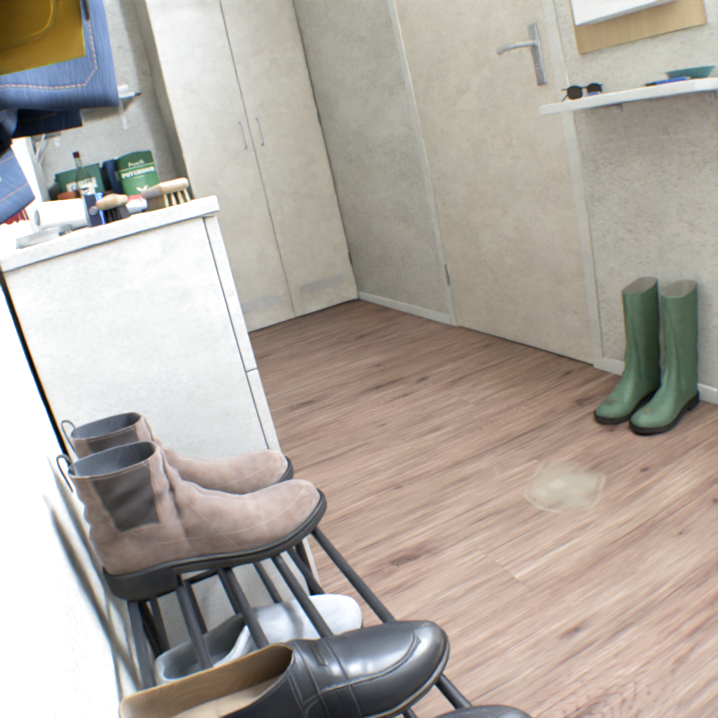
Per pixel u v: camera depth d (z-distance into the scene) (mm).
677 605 962
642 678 843
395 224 2958
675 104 1389
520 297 2252
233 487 765
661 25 1316
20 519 478
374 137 2854
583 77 1625
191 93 3017
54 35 271
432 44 2193
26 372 764
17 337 779
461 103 2170
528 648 965
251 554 656
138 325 847
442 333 2689
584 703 831
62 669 419
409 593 1169
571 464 1476
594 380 1899
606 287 1837
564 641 959
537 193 1977
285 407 2253
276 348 3023
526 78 1827
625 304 1605
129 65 3163
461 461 1615
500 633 1014
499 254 2282
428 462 1649
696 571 1023
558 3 1595
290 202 3356
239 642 659
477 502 1417
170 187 844
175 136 3105
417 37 2260
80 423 839
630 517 1224
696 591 978
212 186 3166
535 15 1688
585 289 1922
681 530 1141
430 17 2141
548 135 1835
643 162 1547
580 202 1808
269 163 3263
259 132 3205
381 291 3355
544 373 2040
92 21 363
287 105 3233
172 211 830
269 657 456
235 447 943
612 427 1596
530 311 2224
